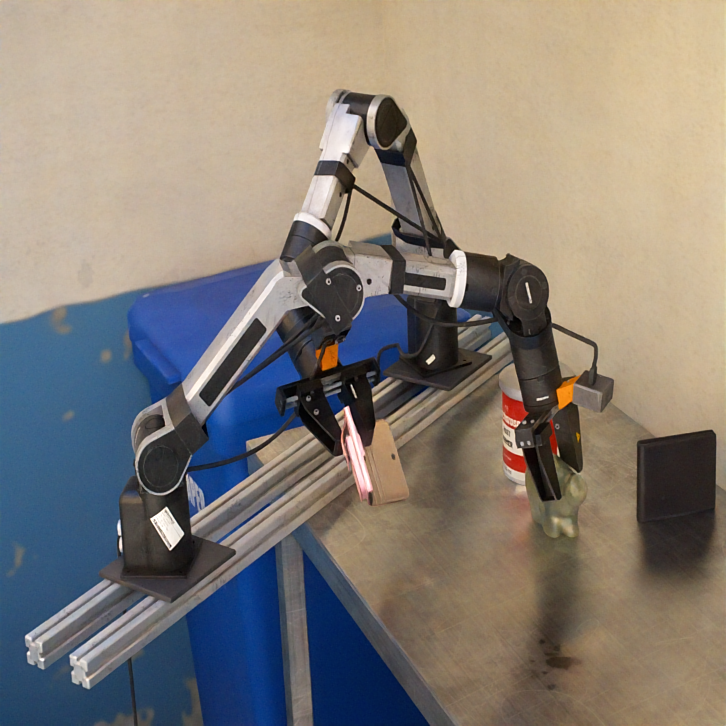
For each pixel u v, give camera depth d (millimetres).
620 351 2509
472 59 2855
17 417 3113
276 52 3145
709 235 2228
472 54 2852
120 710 3348
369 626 2077
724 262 2203
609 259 2499
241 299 2947
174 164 3118
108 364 3160
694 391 2323
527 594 2062
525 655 1943
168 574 2076
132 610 2028
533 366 2114
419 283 2068
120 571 2101
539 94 2637
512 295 2087
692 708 1827
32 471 3151
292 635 2568
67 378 3134
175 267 3168
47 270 3069
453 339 2573
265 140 3179
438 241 2474
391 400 2563
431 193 3113
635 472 2326
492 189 2855
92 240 3089
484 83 2823
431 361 2571
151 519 2066
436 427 2501
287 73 3164
